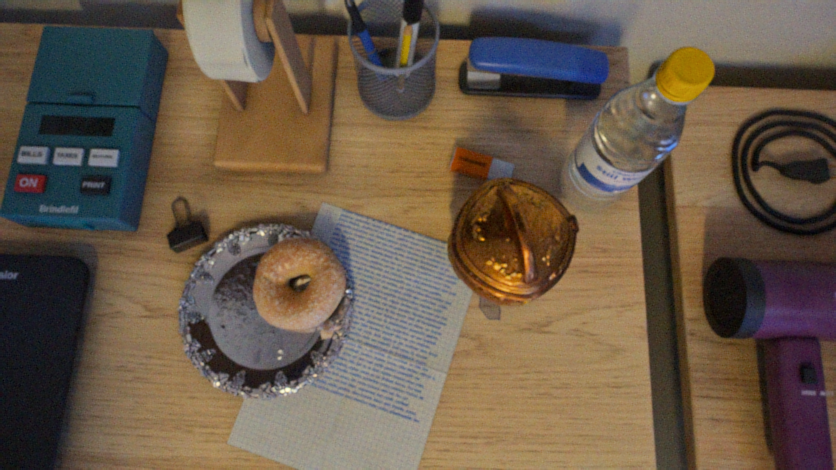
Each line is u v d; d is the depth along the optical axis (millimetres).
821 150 620
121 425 500
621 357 520
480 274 455
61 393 490
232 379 505
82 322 524
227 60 407
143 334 521
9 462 475
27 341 501
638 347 523
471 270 458
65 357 498
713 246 590
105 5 637
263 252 541
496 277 452
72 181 517
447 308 530
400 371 514
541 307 532
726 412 547
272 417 503
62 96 539
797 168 599
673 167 614
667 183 624
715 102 634
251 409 504
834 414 548
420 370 515
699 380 555
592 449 499
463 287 535
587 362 519
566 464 496
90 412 503
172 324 524
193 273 527
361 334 523
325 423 502
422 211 555
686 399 561
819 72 714
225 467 492
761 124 627
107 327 523
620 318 530
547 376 515
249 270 536
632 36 656
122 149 526
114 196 514
